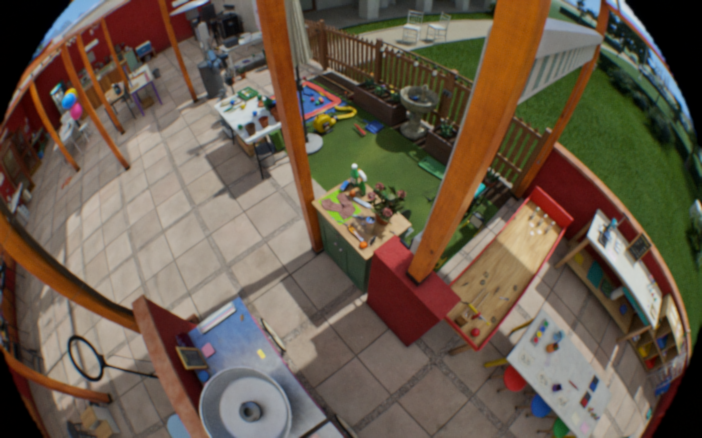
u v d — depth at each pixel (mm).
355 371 2365
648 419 1277
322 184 3485
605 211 2284
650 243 1721
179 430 1754
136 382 2185
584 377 1645
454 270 2854
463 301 2091
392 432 2059
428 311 1582
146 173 3782
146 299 1628
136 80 4496
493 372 2280
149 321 1504
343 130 4038
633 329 2084
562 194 2756
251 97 3334
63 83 4756
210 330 1765
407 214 2789
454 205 970
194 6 2951
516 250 2309
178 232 3166
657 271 1752
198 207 3361
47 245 3111
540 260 2246
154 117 4705
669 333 1506
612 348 2181
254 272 2885
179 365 1484
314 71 5134
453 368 2335
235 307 1856
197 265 2929
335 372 2365
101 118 5224
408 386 2277
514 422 1983
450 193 951
